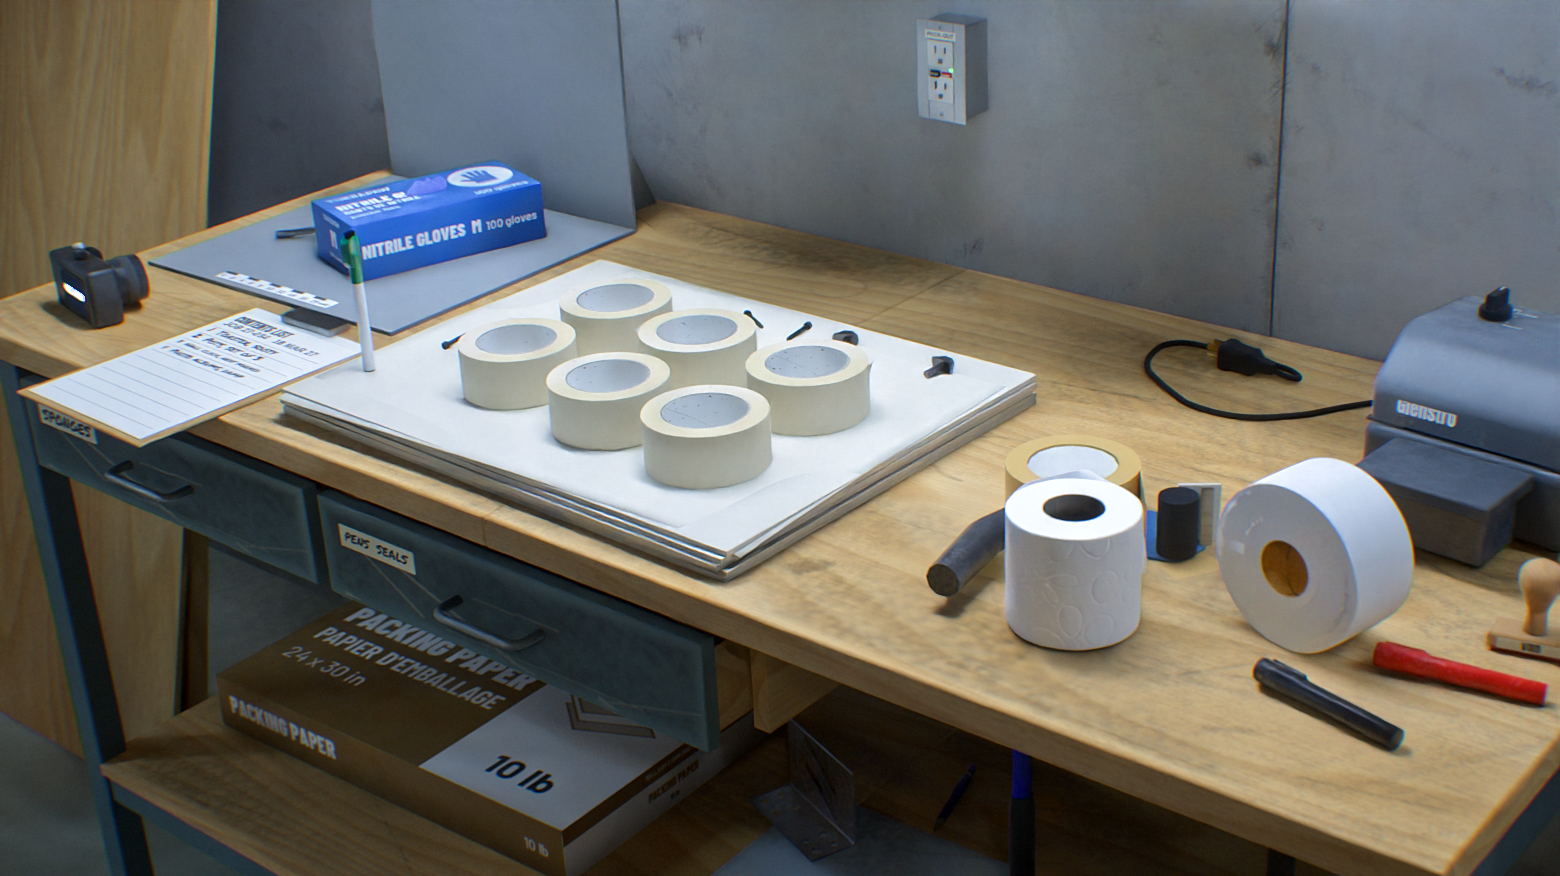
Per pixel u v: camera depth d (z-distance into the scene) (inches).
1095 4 85.05
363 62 116.95
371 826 97.76
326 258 98.27
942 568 65.24
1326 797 55.77
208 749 104.51
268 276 96.82
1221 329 86.00
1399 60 77.48
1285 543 62.96
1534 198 76.01
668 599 68.53
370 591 80.88
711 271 95.25
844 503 72.07
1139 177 86.63
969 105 89.17
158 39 110.67
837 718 104.35
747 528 69.14
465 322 87.52
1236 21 81.23
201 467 85.81
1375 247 80.82
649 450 72.54
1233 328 86.29
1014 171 90.64
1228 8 81.25
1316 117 80.47
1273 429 76.95
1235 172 83.63
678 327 81.50
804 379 75.24
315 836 97.24
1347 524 59.98
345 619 109.93
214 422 82.98
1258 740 58.39
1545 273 76.75
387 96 108.43
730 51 98.83
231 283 96.19
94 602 101.15
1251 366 81.15
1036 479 69.46
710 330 81.73
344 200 97.70
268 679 104.68
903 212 95.50
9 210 121.51
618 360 77.79
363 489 77.82
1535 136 75.17
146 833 115.79
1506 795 55.48
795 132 98.01
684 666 70.00
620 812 94.81
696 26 99.67
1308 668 61.72
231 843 97.69
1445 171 77.86
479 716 100.56
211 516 86.70
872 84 94.01
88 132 115.64
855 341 82.96
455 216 96.89
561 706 101.04
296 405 81.75
